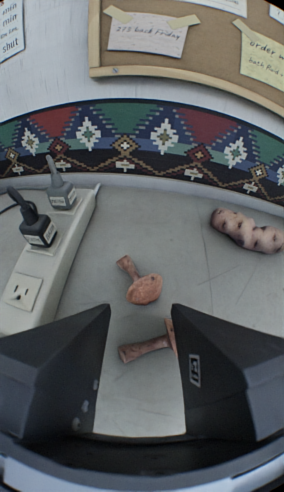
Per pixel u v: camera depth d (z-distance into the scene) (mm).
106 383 103
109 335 129
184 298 152
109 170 246
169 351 121
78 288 155
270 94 87
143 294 130
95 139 201
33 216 117
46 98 140
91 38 66
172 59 90
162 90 133
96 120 175
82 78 121
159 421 80
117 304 148
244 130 150
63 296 149
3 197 256
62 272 146
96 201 239
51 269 132
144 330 133
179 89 128
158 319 140
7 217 218
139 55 90
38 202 240
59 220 169
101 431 72
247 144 166
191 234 204
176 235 202
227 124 152
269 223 231
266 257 185
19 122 166
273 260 182
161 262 177
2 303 108
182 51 78
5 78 93
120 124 180
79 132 191
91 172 252
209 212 234
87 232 201
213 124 158
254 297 150
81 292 153
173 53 82
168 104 148
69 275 164
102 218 216
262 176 200
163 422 80
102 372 109
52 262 136
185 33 54
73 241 166
